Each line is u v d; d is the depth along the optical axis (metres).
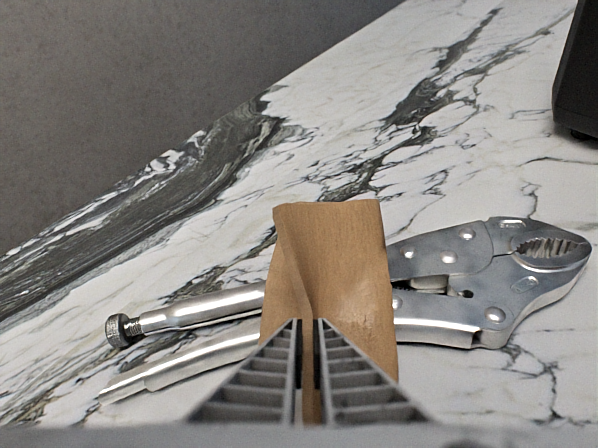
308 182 0.305
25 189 0.455
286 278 0.209
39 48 0.424
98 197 0.331
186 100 0.583
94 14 0.455
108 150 0.516
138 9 0.491
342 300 0.192
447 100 0.361
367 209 0.209
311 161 0.324
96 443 0.064
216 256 0.263
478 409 0.175
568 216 0.245
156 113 0.552
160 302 0.242
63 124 0.465
